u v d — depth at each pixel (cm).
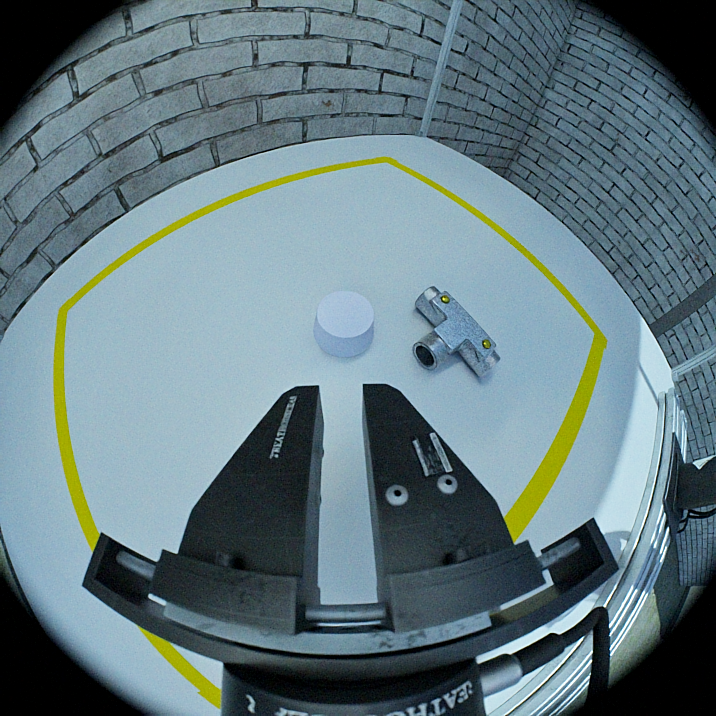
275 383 16.7
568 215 120.0
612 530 11.8
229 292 19.7
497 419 17.1
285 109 44.3
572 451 16.1
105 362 15.0
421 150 44.5
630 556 8.4
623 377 21.2
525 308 23.2
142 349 16.3
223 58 21.5
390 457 6.6
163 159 35.4
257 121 43.3
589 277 30.6
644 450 16.3
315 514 6.2
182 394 15.3
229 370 16.6
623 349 23.8
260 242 23.0
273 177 30.5
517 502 14.0
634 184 59.7
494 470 15.2
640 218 69.0
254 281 20.5
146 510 10.8
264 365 17.1
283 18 17.2
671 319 73.4
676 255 53.8
